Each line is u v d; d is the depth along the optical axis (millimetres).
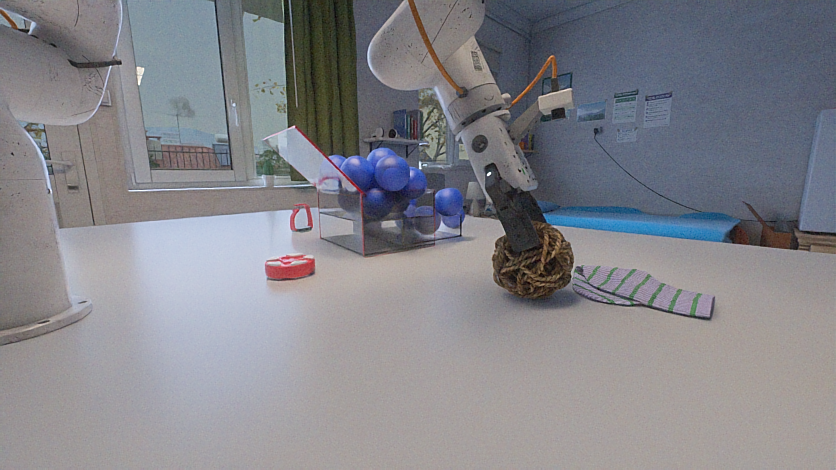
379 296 432
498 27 3531
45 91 353
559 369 267
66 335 333
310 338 322
